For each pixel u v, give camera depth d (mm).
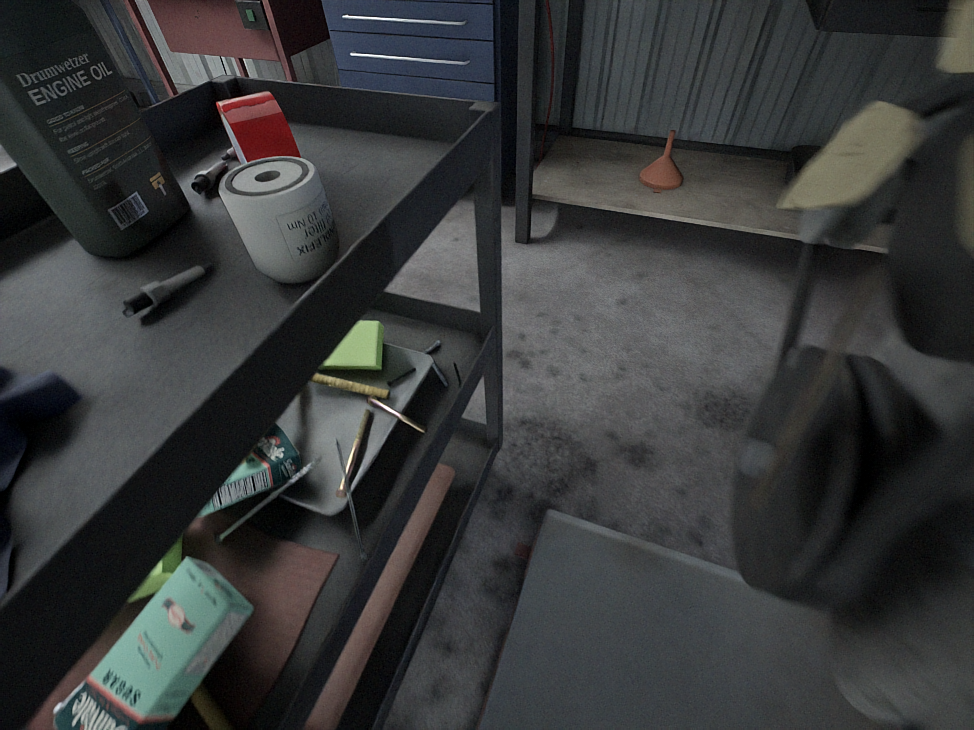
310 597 552
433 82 1698
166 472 242
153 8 1936
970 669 150
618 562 860
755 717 701
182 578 493
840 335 166
